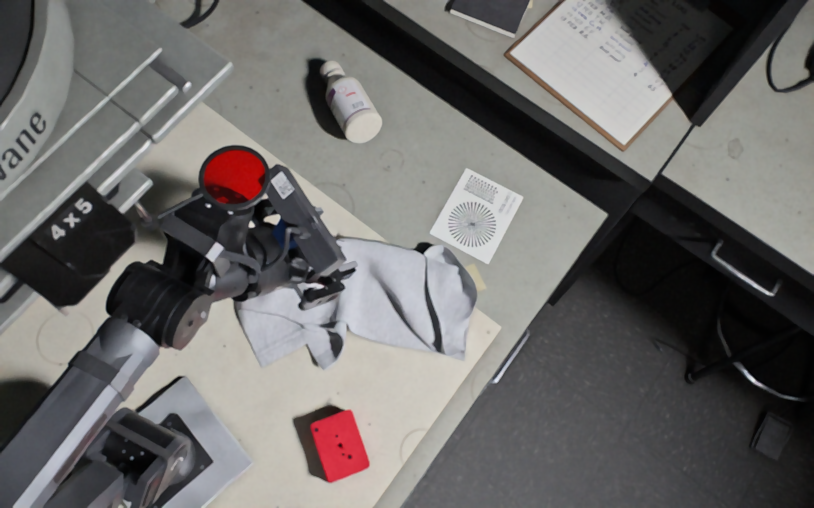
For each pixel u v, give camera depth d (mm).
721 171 1017
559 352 1798
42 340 954
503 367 1092
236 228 672
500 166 1116
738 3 1121
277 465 913
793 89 1062
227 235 667
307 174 1094
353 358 965
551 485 1687
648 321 1838
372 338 973
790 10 810
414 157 1114
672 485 1701
